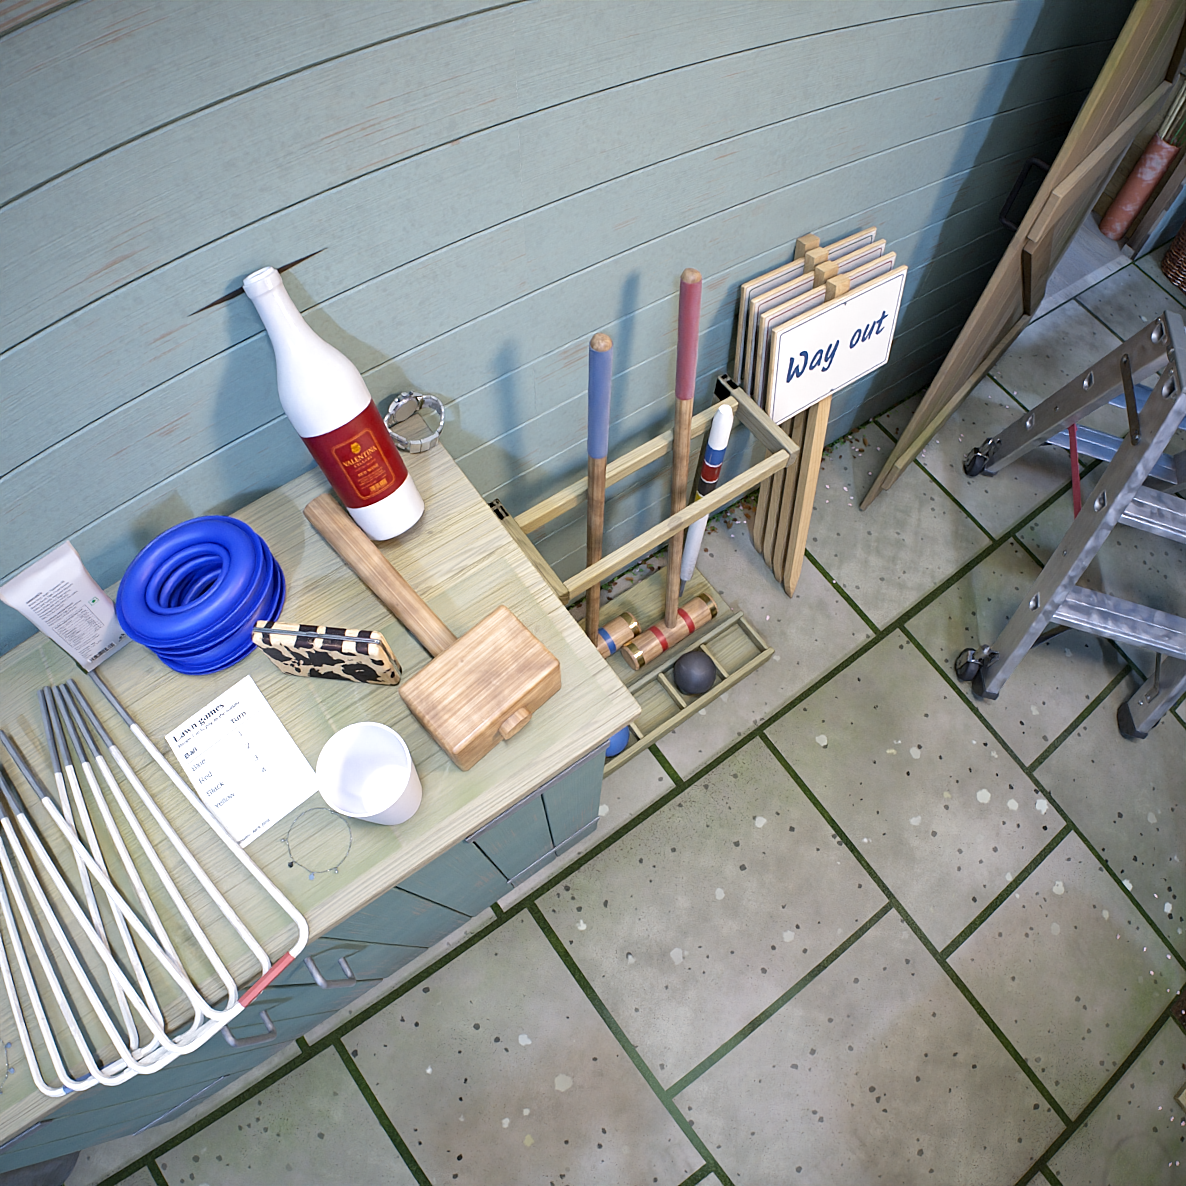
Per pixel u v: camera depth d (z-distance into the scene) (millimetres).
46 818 658
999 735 1627
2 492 604
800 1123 1289
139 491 717
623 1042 1336
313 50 493
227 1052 959
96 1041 581
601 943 1406
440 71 571
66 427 605
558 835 1207
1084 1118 1298
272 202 576
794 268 1102
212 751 697
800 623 1711
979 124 1126
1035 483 1927
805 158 954
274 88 499
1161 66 1130
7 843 644
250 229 583
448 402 923
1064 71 1131
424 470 845
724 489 1106
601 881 1454
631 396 1175
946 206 1292
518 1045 1322
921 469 1918
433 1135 1246
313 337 649
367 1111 1254
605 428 938
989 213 1421
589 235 842
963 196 1298
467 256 758
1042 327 2193
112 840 656
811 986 1393
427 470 845
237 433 748
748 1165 1255
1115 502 1226
